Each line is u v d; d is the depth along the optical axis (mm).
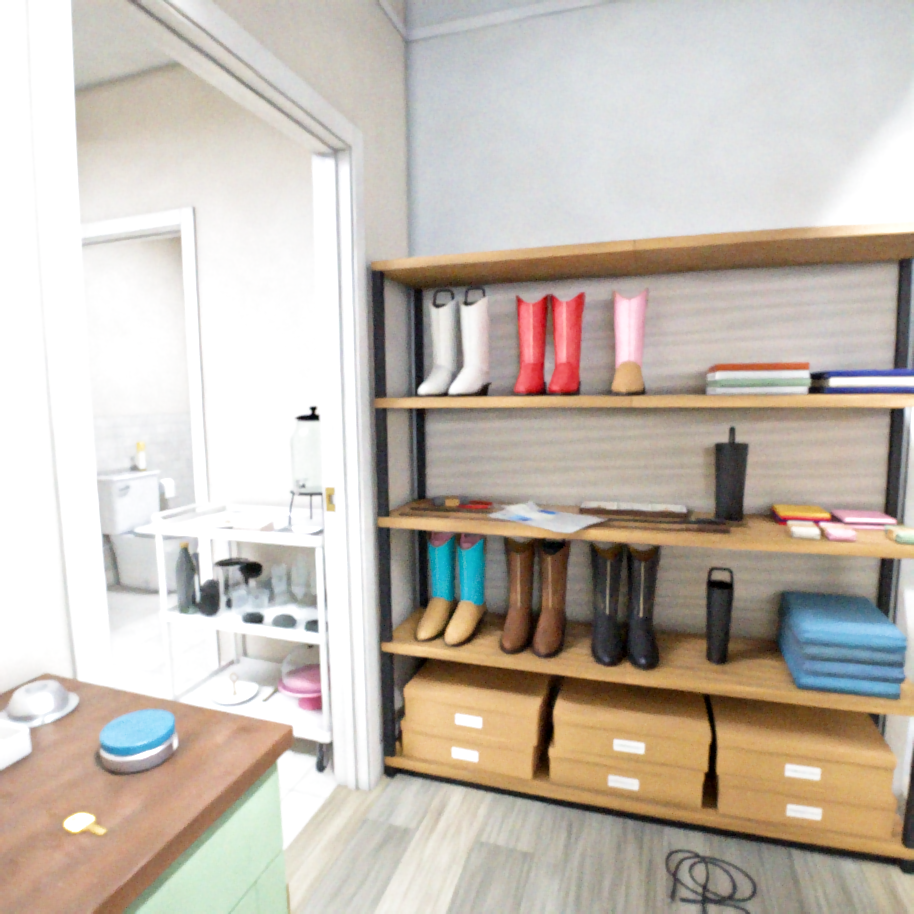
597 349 2013
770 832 1651
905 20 1647
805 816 1643
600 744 1809
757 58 1779
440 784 1995
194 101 2420
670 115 1874
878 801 1579
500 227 2084
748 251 1617
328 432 1861
